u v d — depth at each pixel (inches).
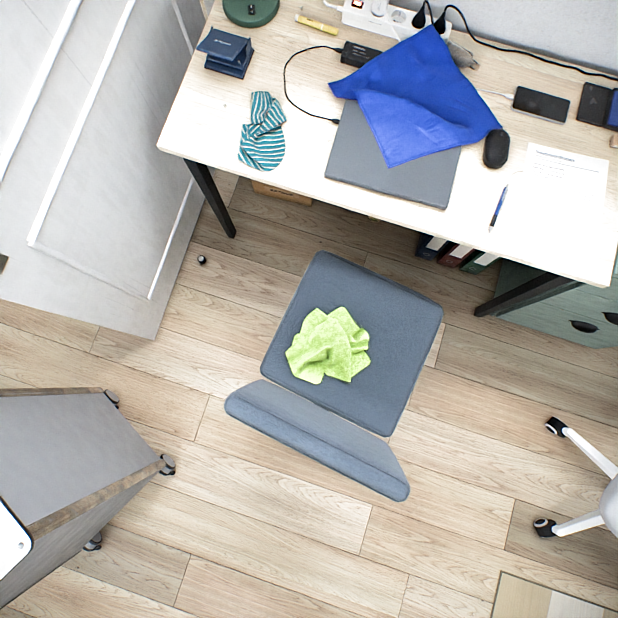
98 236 45.27
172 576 62.49
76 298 44.58
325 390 48.36
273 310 69.20
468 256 66.98
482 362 67.67
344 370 47.86
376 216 41.72
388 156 41.25
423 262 70.49
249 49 43.03
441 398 66.73
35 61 31.39
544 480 64.61
